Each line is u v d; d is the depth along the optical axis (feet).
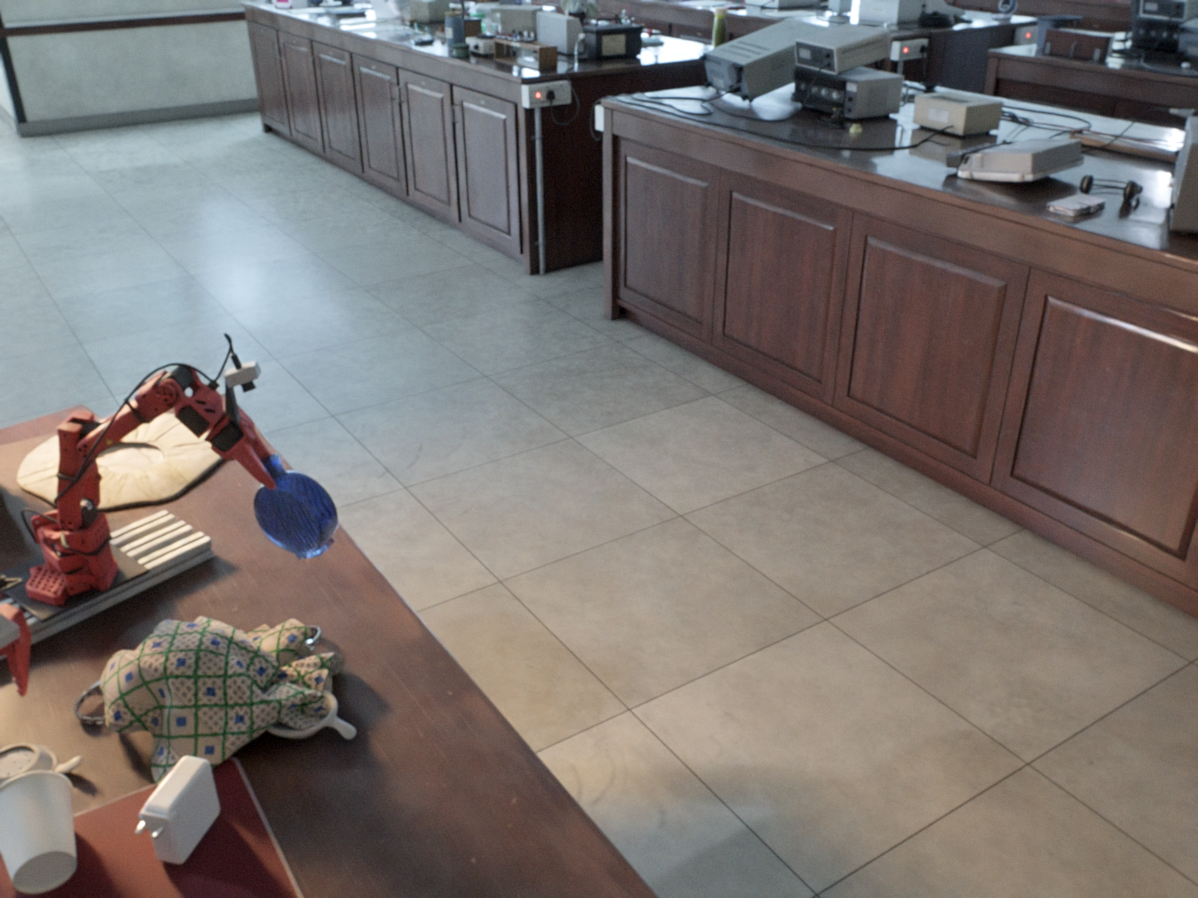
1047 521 9.755
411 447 11.693
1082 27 24.242
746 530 10.177
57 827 3.410
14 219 19.584
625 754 7.600
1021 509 9.965
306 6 23.549
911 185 9.951
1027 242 9.106
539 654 8.579
